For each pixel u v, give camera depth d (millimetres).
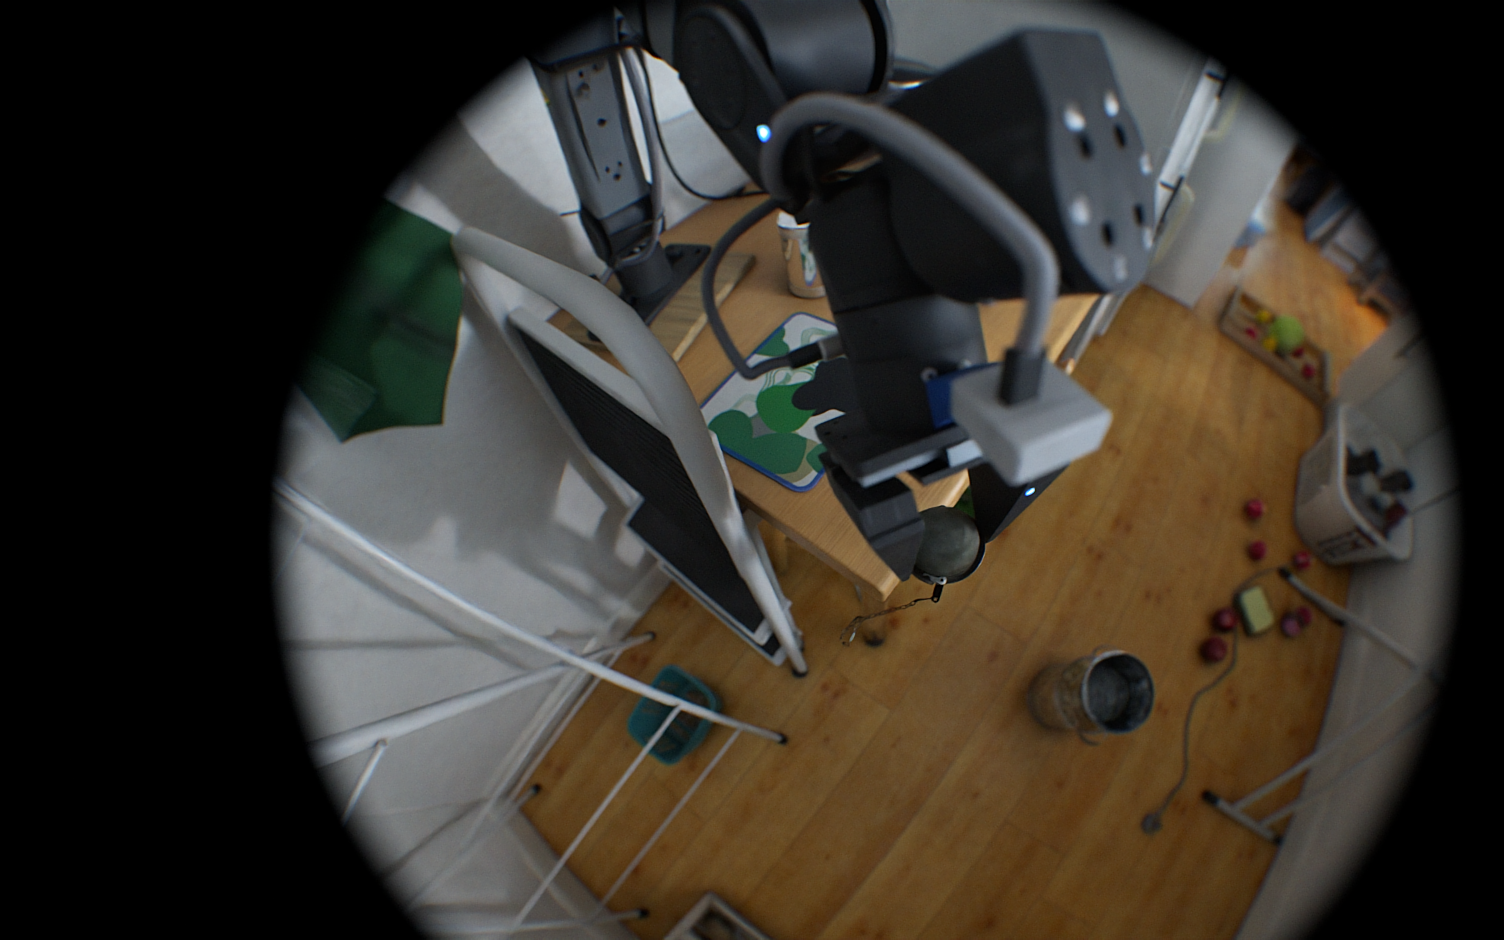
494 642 681
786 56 89
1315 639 1004
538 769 925
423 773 610
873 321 153
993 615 1074
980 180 75
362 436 331
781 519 358
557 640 848
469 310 378
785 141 99
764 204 143
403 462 395
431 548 487
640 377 212
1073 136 69
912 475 185
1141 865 822
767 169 111
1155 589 1087
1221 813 849
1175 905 770
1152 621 1054
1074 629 1055
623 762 944
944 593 1098
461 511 510
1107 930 765
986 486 243
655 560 1031
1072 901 803
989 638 1054
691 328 431
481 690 297
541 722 906
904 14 476
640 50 304
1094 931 767
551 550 716
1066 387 120
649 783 927
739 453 381
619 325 197
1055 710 841
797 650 815
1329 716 898
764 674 1030
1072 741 952
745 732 978
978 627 1064
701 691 1010
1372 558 931
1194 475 1220
